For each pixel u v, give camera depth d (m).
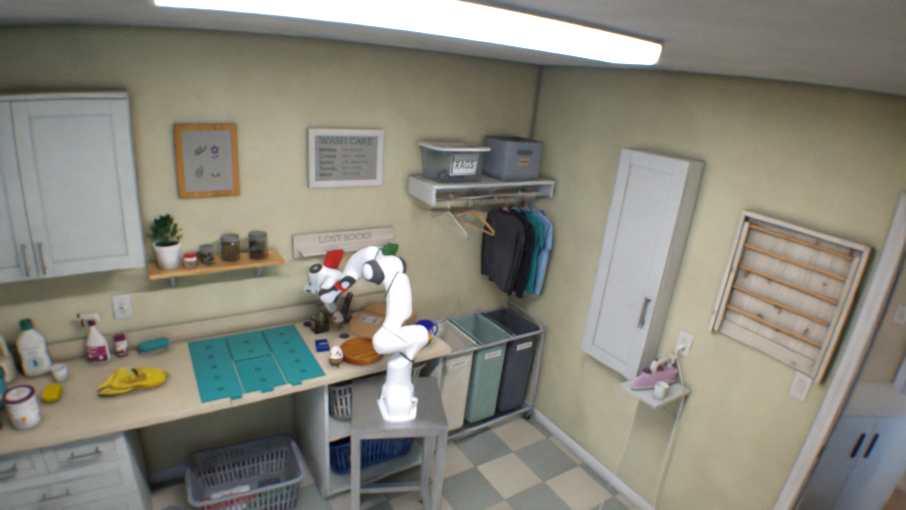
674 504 2.625
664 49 1.490
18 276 1.760
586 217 2.949
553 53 2.139
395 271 2.159
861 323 1.758
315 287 2.473
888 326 2.964
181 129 2.166
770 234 2.045
